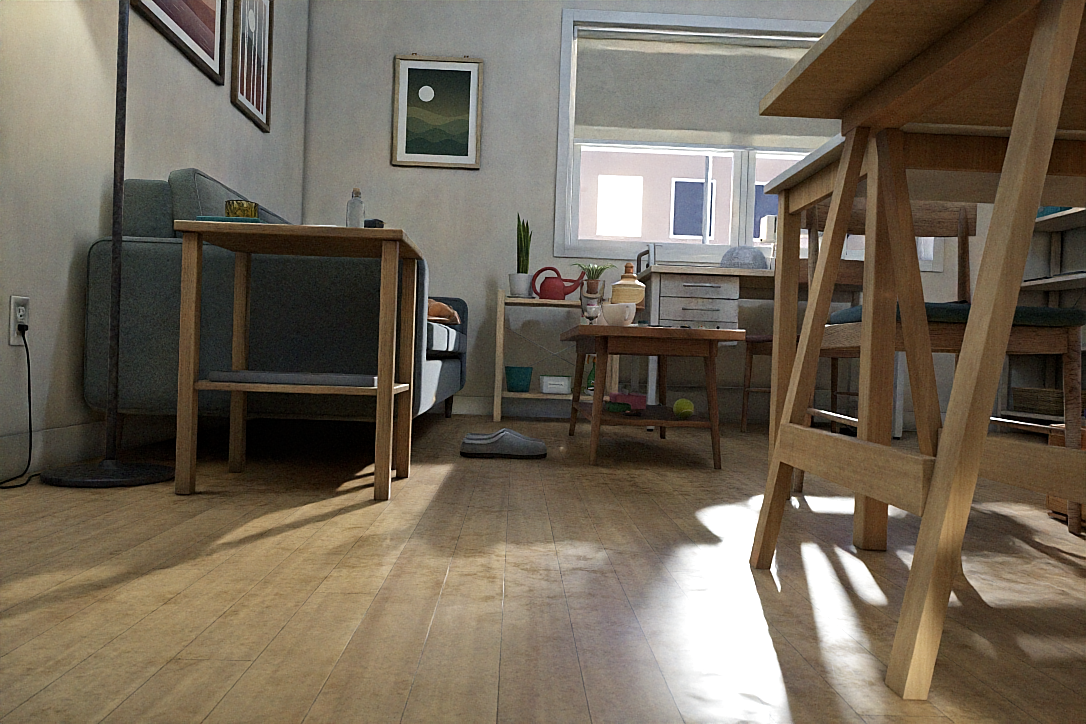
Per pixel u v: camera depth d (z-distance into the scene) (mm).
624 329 2383
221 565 1172
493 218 4308
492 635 919
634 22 4311
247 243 1868
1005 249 780
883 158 1280
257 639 880
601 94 4412
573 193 4488
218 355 2101
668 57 4425
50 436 2007
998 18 887
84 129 2128
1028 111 794
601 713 727
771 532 1261
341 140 4277
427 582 1123
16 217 1854
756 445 3198
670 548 1379
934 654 781
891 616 1043
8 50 1804
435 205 4298
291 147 4034
